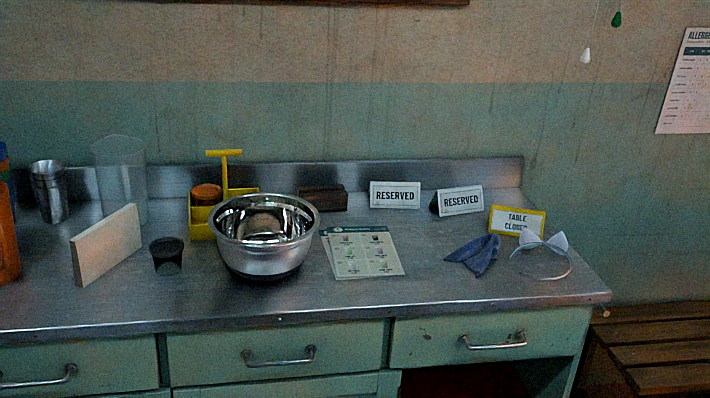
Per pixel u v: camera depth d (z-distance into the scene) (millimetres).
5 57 1426
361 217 1601
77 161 1563
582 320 1415
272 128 1613
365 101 1624
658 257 2046
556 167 1819
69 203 1577
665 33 1687
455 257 1447
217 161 1627
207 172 1617
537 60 1657
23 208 1542
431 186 1754
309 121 1622
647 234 1994
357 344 1332
